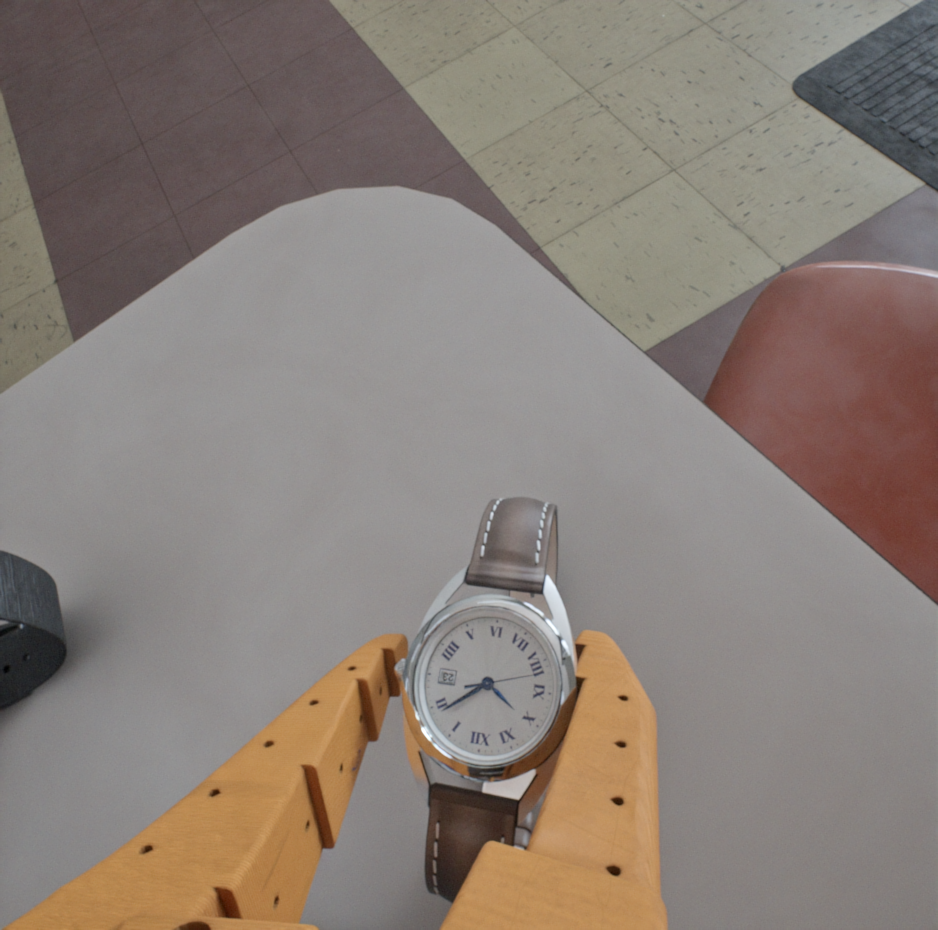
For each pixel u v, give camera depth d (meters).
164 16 1.721
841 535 0.151
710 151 1.166
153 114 1.544
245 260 0.226
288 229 0.229
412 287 0.207
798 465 0.444
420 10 1.512
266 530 0.180
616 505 0.164
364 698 0.106
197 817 0.078
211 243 1.318
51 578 0.165
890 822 0.127
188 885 0.067
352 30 1.531
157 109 1.550
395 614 0.163
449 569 0.165
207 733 0.160
